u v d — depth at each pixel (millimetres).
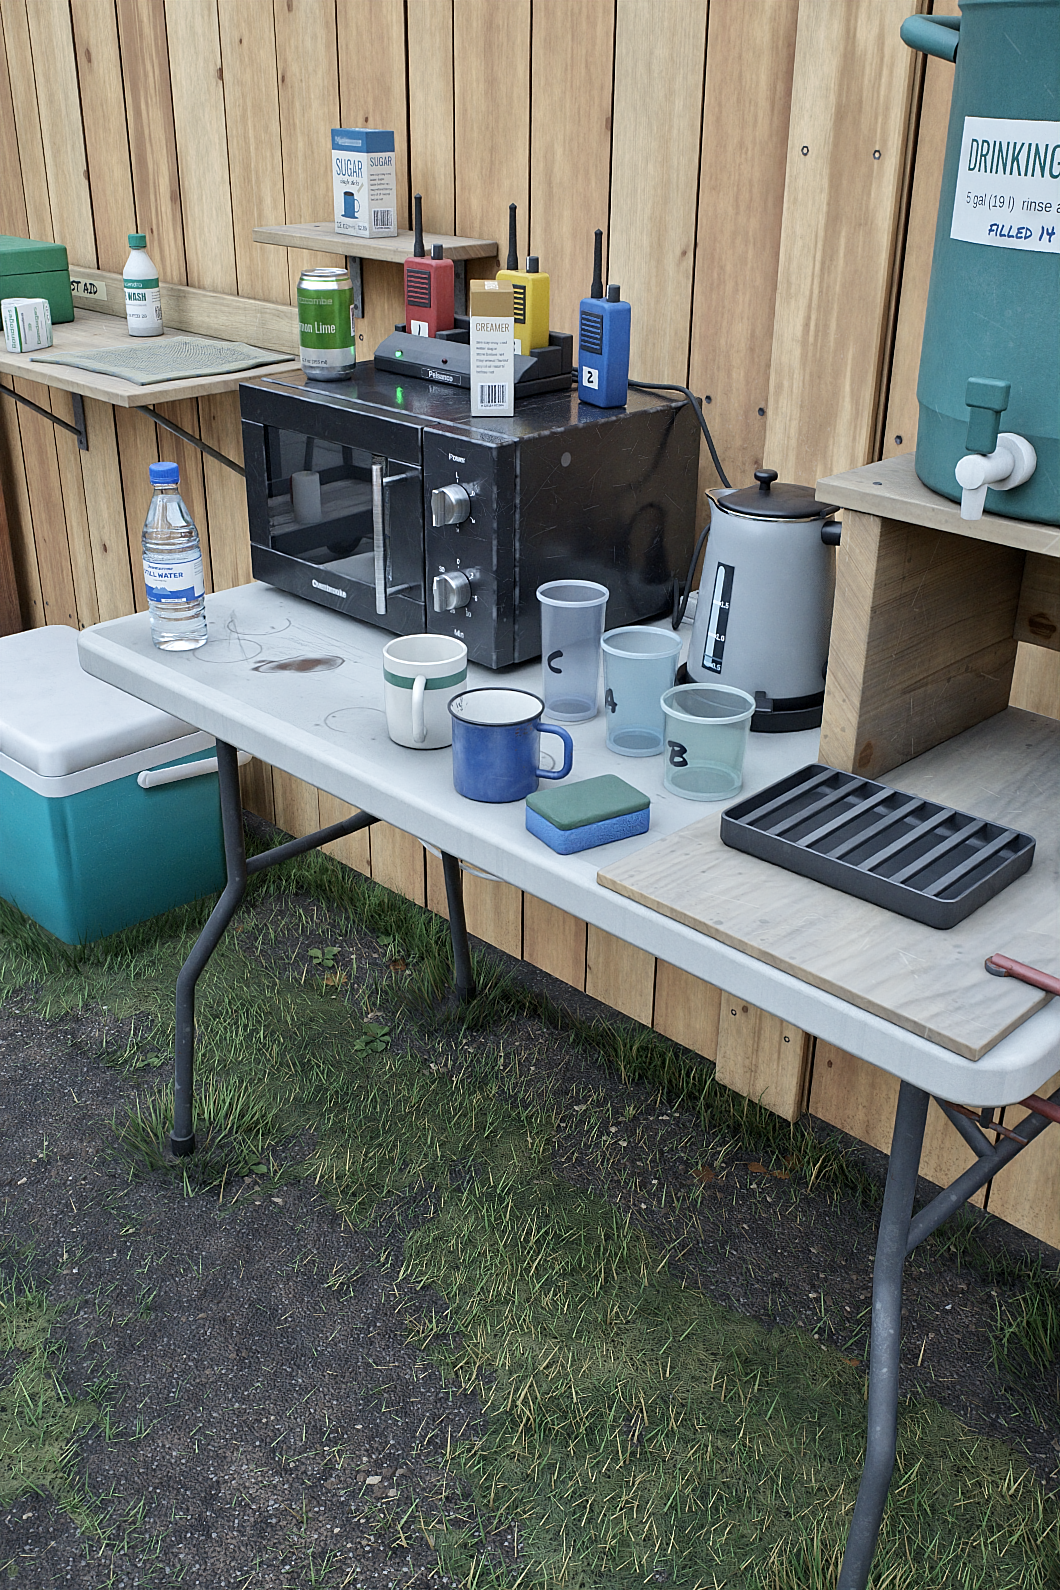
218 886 2725
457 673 1468
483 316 1602
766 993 1154
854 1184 2037
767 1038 2089
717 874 1250
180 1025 2003
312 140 2203
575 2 1807
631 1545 1541
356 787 1454
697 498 1907
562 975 2392
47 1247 1915
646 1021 2284
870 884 1200
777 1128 2122
